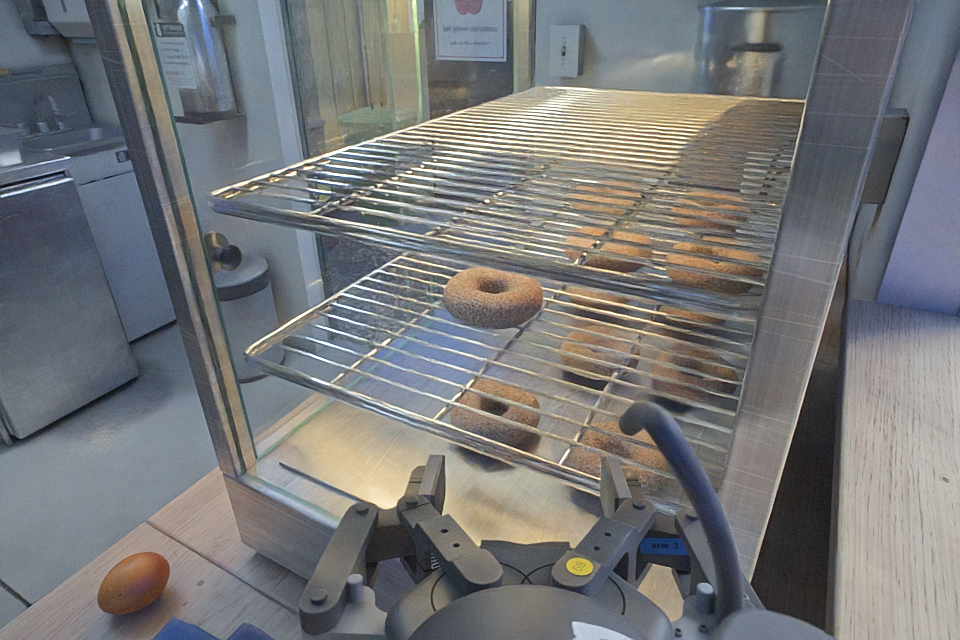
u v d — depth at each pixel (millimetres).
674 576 218
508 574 189
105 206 2423
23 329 1981
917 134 679
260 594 514
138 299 2633
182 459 2000
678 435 91
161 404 2278
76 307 2115
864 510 414
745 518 263
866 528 400
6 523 1771
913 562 376
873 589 359
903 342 606
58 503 1836
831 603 361
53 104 2370
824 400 733
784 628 79
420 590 183
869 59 176
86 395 2213
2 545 1699
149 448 2054
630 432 111
